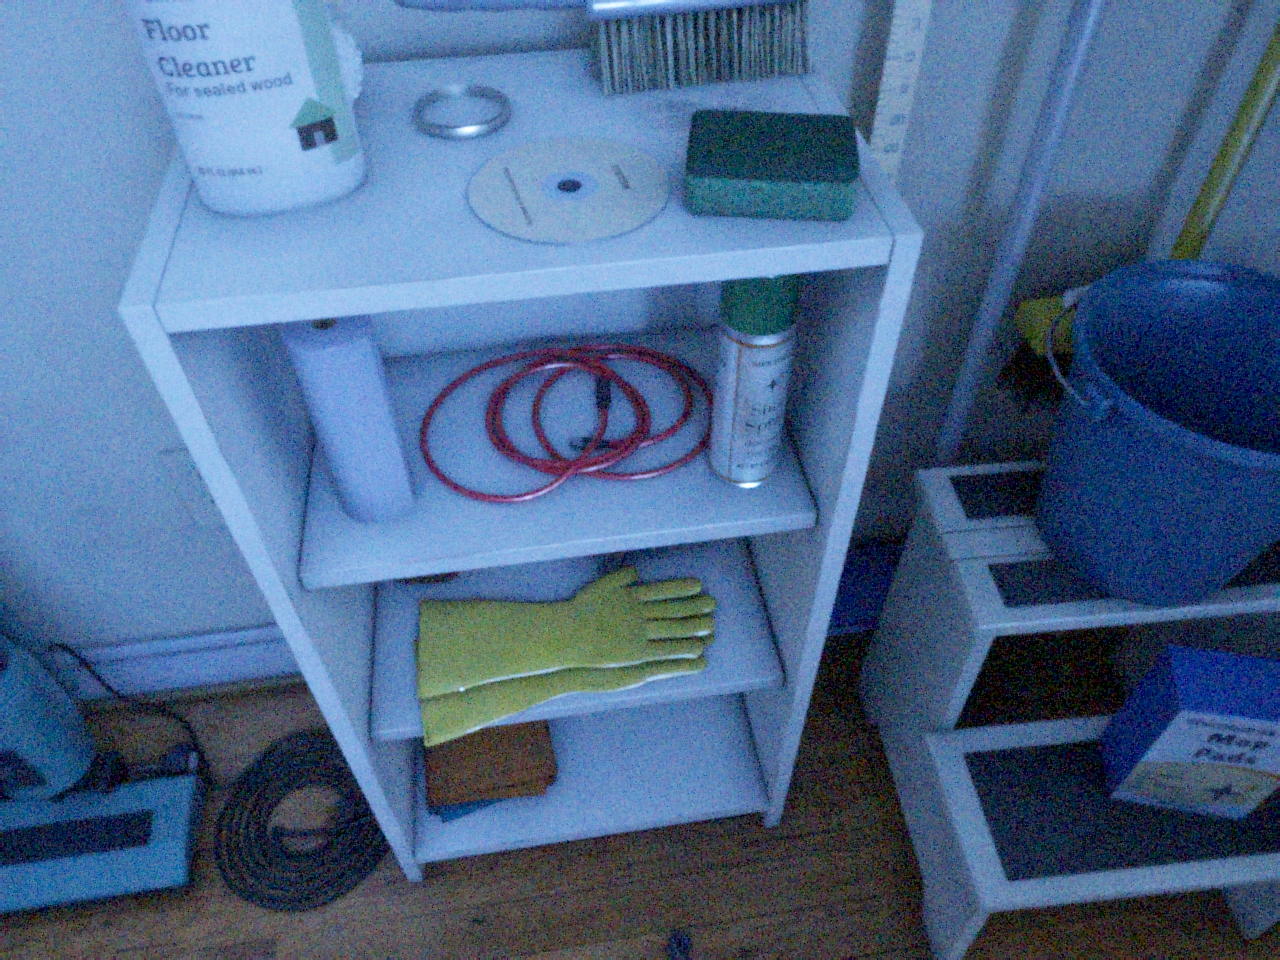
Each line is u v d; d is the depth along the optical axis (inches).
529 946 40.36
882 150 30.28
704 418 31.56
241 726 47.42
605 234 20.59
